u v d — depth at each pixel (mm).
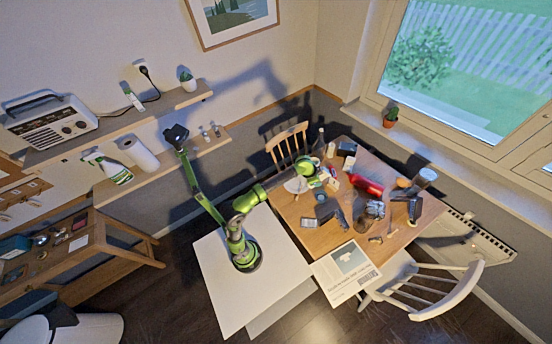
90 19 790
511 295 1171
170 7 896
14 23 700
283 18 1207
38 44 760
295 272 976
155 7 869
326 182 1255
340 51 1315
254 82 1391
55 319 1106
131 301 1631
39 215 1185
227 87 1304
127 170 1183
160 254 1846
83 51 838
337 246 1010
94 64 883
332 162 1347
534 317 1121
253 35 1176
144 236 1718
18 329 1080
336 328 1366
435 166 1132
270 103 1601
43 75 820
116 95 1002
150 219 1725
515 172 986
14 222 1135
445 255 1324
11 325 1212
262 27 1165
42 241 1148
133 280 1732
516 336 1235
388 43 1177
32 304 1625
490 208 1025
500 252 1019
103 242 1231
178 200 1760
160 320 1524
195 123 1350
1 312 1506
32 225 1192
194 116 1312
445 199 1216
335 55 1367
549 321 1063
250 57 1255
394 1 1042
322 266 952
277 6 1123
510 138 934
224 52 1150
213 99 1306
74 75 871
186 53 1049
